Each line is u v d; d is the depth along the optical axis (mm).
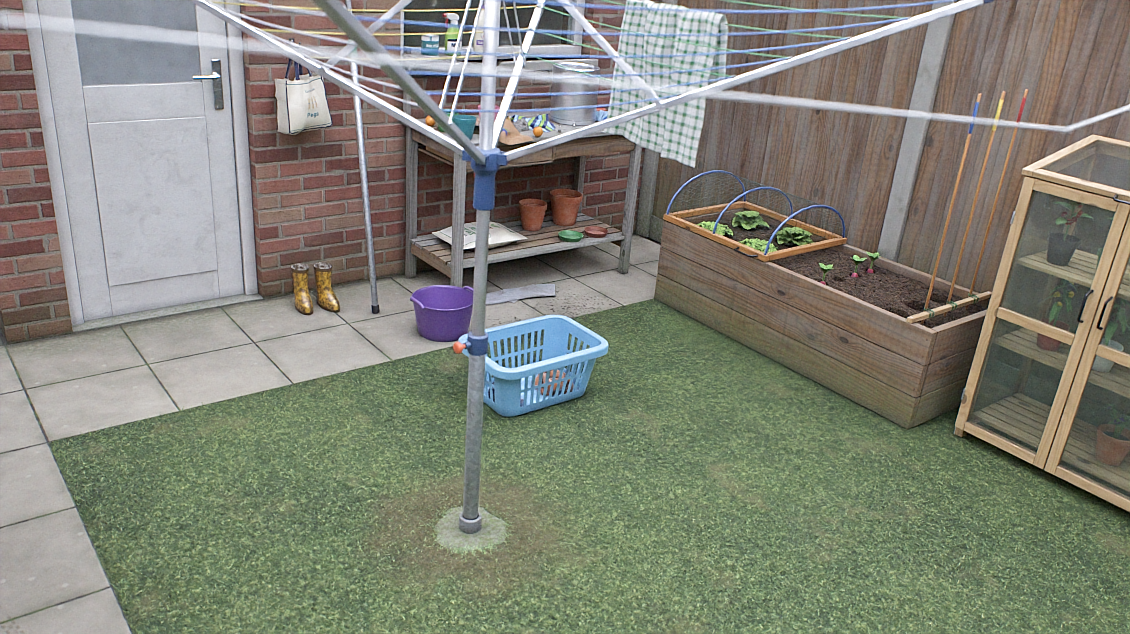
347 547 2876
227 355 3991
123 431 3382
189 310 4361
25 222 3800
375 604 2653
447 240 4758
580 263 5388
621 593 2777
